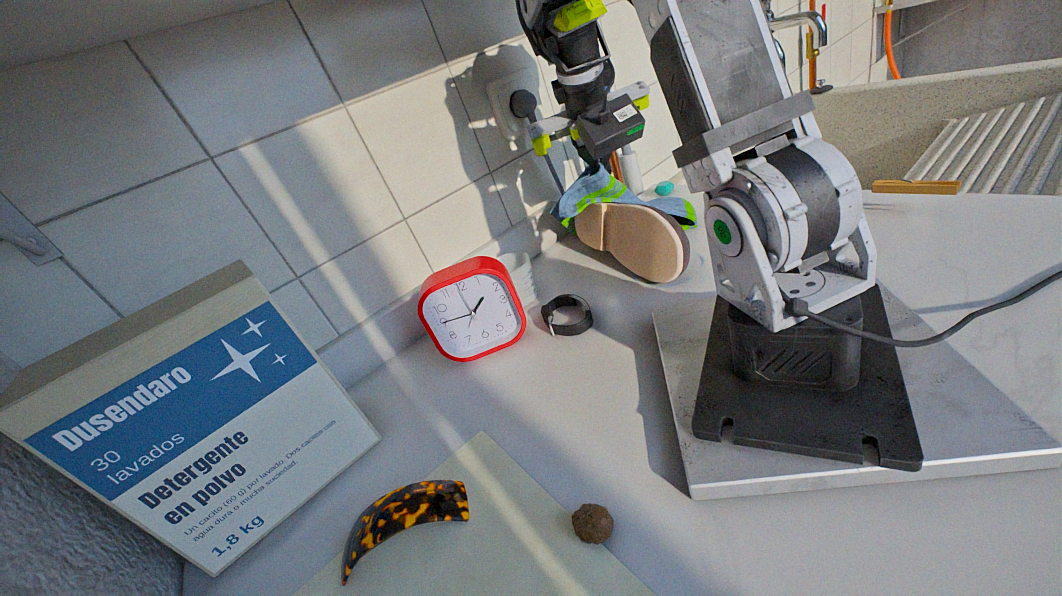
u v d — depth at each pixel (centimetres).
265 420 36.8
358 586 31.5
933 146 81.4
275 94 45.6
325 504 39.4
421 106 55.2
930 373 28.9
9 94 34.8
